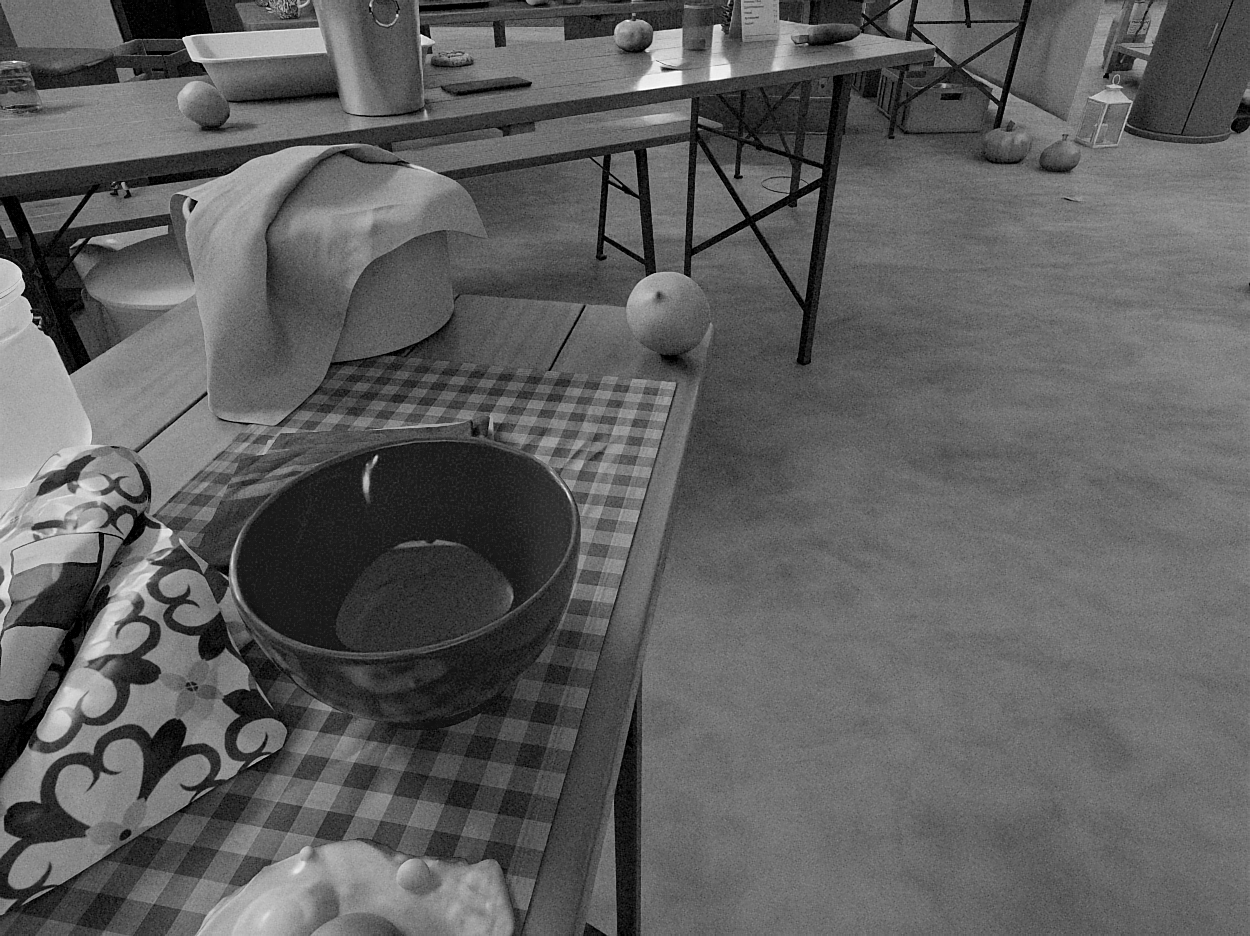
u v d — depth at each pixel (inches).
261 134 50.74
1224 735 50.52
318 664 12.00
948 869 43.67
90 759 13.10
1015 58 159.93
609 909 41.99
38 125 52.29
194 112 50.43
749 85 66.60
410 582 16.84
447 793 13.94
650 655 55.67
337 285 23.93
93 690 13.58
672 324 24.94
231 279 23.47
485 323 28.97
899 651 55.92
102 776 13.11
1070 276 108.69
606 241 111.86
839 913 41.82
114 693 13.65
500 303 30.35
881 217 128.35
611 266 112.54
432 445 16.55
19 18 114.05
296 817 13.61
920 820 45.91
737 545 64.90
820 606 59.40
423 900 12.34
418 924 12.04
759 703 52.40
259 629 12.33
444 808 13.72
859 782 47.82
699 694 52.99
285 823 13.53
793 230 123.84
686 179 145.44
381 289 25.67
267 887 12.49
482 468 16.64
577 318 29.49
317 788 14.04
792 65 69.25
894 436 77.62
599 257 113.97
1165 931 41.22
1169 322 97.22
